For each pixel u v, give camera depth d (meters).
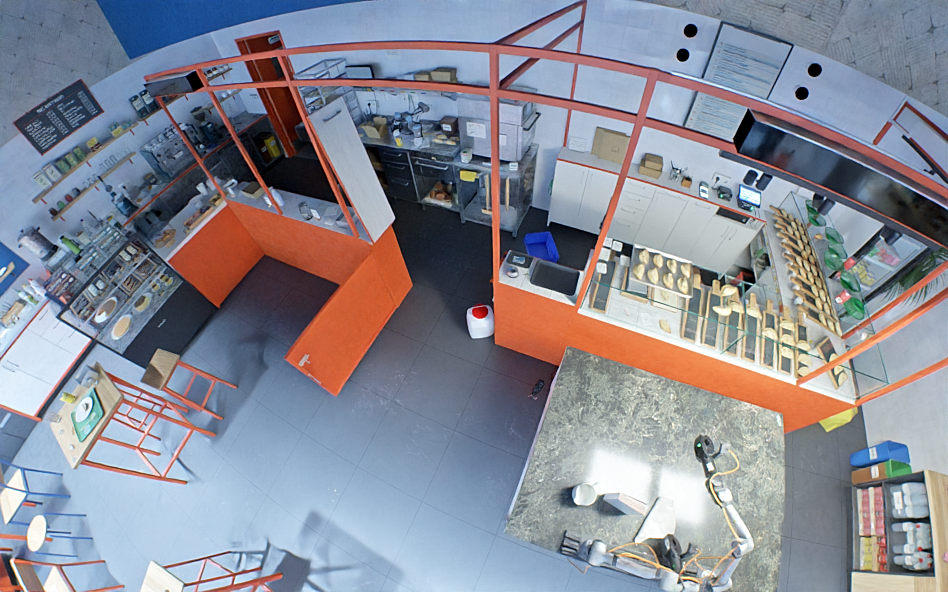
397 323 2.996
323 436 2.366
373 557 1.867
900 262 1.894
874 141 1.700
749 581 1.158
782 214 2.513
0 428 1.672
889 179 0.645
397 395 2.588
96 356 2.678
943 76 1.108
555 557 1.882
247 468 2.166
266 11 1.666
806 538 1.743
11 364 1.791
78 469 1.915
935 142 1.132
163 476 1.812
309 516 2.000
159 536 1.741
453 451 2.330
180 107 3.313
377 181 2.163
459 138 3.213
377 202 2.221
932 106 1.278
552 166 3.391
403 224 3.802
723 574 1.044
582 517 1.433
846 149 0.709
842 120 1.760
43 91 1.710
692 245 3.105
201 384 2.572
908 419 1.745
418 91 2.891
